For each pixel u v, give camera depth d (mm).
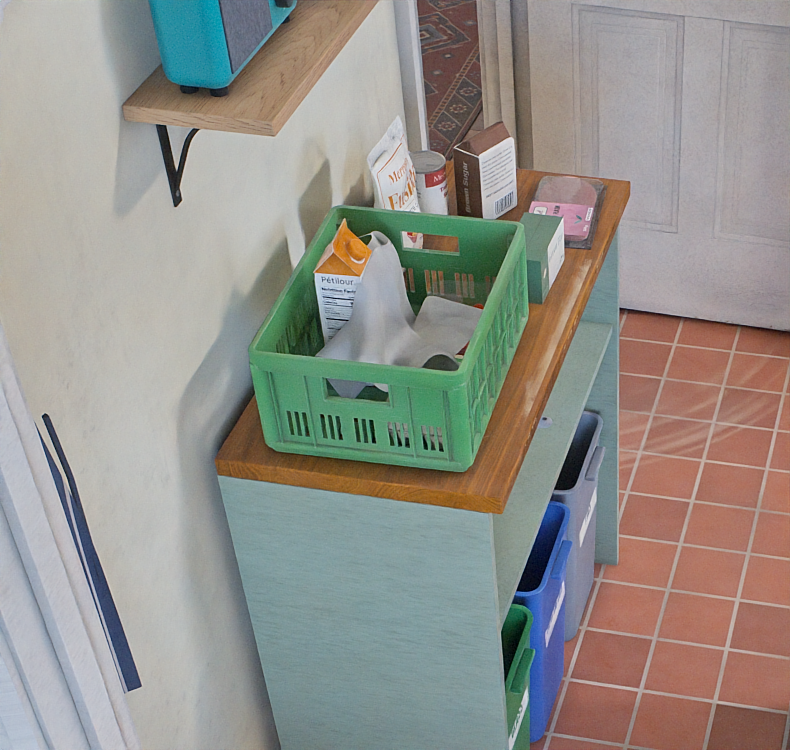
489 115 3822
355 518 2205
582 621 3260
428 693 2444
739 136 3670
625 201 2721
